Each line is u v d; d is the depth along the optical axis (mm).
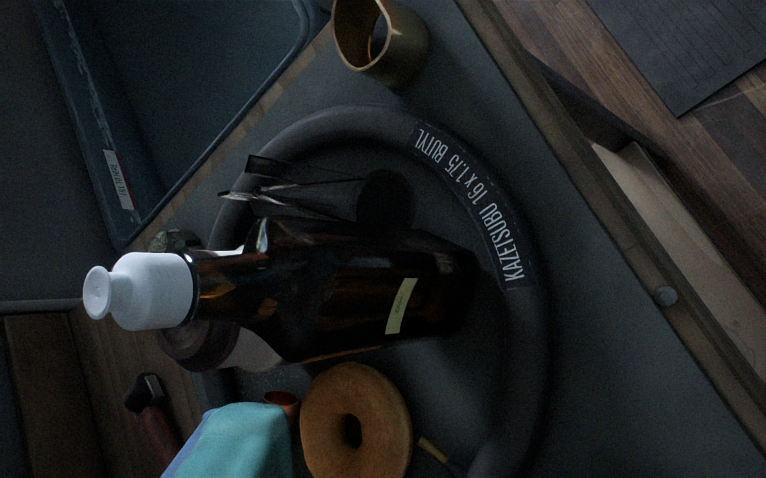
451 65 435
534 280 369
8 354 706
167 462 590
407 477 444
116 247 829
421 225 445
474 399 412
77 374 736
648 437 345
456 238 426
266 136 555
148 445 653
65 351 742
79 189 922
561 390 376
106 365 713
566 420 373
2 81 942
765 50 1059
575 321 372
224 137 697
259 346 411
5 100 924
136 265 230
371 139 456
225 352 389
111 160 900
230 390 554
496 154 409
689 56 1125
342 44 452
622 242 360
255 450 75
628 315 354
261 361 435
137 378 627
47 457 666
